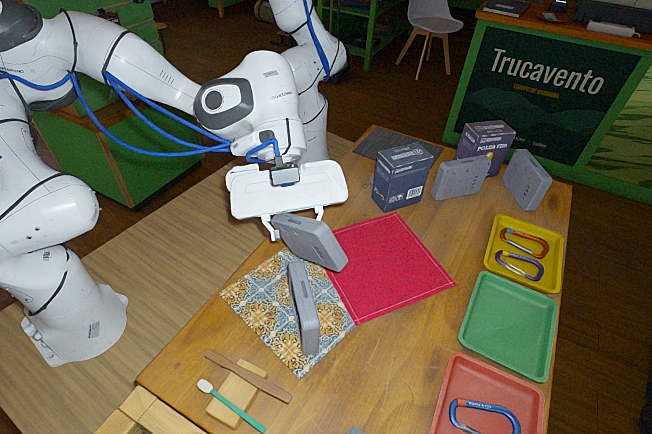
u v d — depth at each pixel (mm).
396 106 3192
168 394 561
